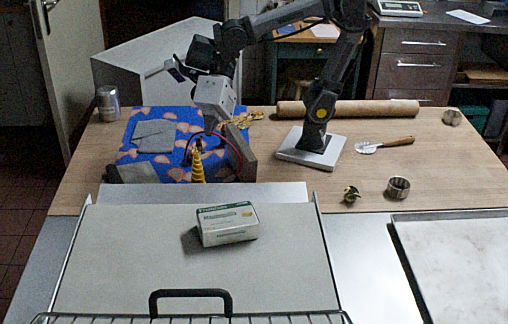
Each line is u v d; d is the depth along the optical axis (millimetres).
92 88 2738
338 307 683
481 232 1011
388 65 2434
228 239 781
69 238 970
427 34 2336
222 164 1207
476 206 1089
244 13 2843
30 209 2364
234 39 1023
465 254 954
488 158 1263
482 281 891
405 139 1298
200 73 1086
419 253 957
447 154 1274
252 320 662
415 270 918
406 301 855
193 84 2346
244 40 1028
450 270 917
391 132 1363
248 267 747
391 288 881
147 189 951
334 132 1354
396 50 2384
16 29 2483
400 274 911
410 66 2442
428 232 1011
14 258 2072
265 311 676
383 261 940
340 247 972
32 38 2523
